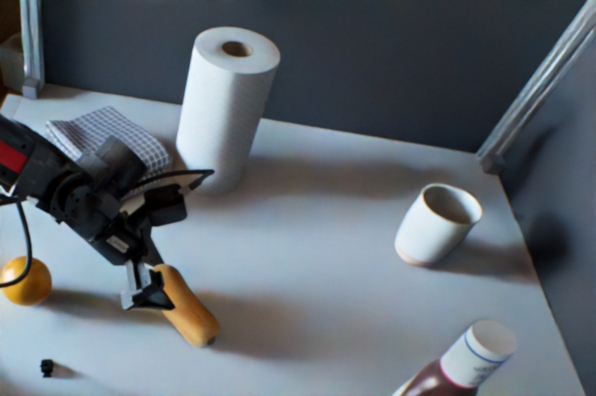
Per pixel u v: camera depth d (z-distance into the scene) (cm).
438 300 83.8
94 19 98.7
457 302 83.8
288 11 92.1
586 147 82.7
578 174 83.4
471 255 90.1
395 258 88.4
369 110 103.6
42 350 73.5
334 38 94.3
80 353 73.7
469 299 84.3
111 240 66.9
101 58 104.3
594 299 76.5
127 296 69.4
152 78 105.8
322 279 84.6
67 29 101.0
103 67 105.7
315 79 100.6
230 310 79.8
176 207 64.8
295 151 103.2
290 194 95.8
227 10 93.6
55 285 80.2
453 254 89.9
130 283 67.0
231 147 86.0
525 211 94.0
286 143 104.5
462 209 83.5
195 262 84.8
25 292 73.0
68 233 86.6
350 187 98.1
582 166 82.9
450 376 53.9
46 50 104.9
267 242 88.5
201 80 79.4
